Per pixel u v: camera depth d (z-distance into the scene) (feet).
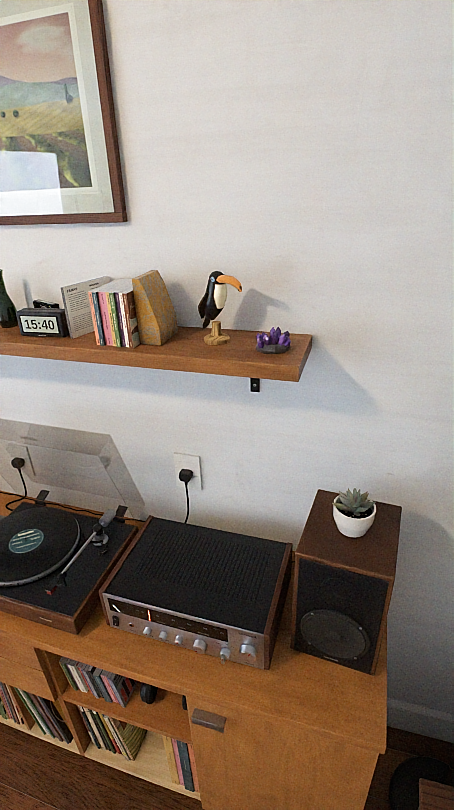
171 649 3.580
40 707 4.606
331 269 3.195
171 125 3.089
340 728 3.000
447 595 4.162
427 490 3.739
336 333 3.390
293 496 4.194
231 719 3.368
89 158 3.339
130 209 3.448
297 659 3.463
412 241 2.956
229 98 2.907
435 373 3.293
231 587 3.573
